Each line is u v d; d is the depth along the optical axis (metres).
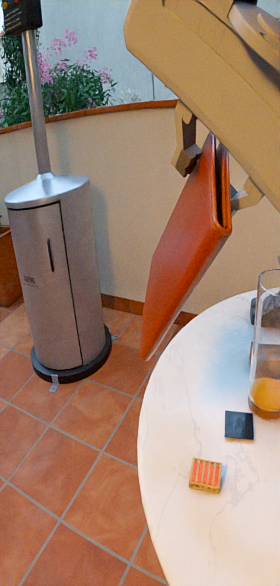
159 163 1.625
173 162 0.236
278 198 0.180
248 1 0.155
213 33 0.157
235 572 0.266
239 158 0.187
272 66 0.135
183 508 0.321
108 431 1.438
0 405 1.617
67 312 1.565
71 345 1.645
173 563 0.281
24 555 1.038
